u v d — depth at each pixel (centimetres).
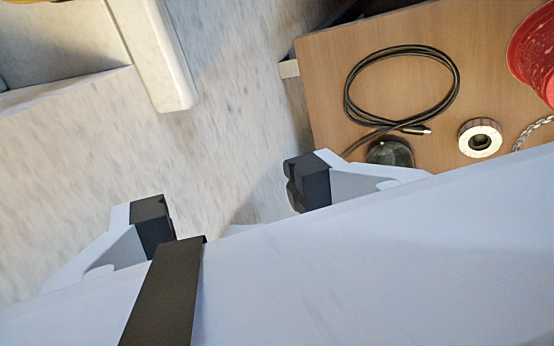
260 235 6.9
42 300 6.4
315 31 45.6
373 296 5.3
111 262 9.0
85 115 25.3
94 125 25.8
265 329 5.0
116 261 9.2
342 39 43.5
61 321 5.8
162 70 28.1
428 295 5.1
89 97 25.6
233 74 41.7
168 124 32.2
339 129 49.3
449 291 5.2
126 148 28.1
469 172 7.7
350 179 10.5
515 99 40.7
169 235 10.4
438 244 6.0
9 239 21.1
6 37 32.2
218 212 38.3
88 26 28.6
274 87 50.9
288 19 55.6
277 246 6.5
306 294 5.5
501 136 41.0
